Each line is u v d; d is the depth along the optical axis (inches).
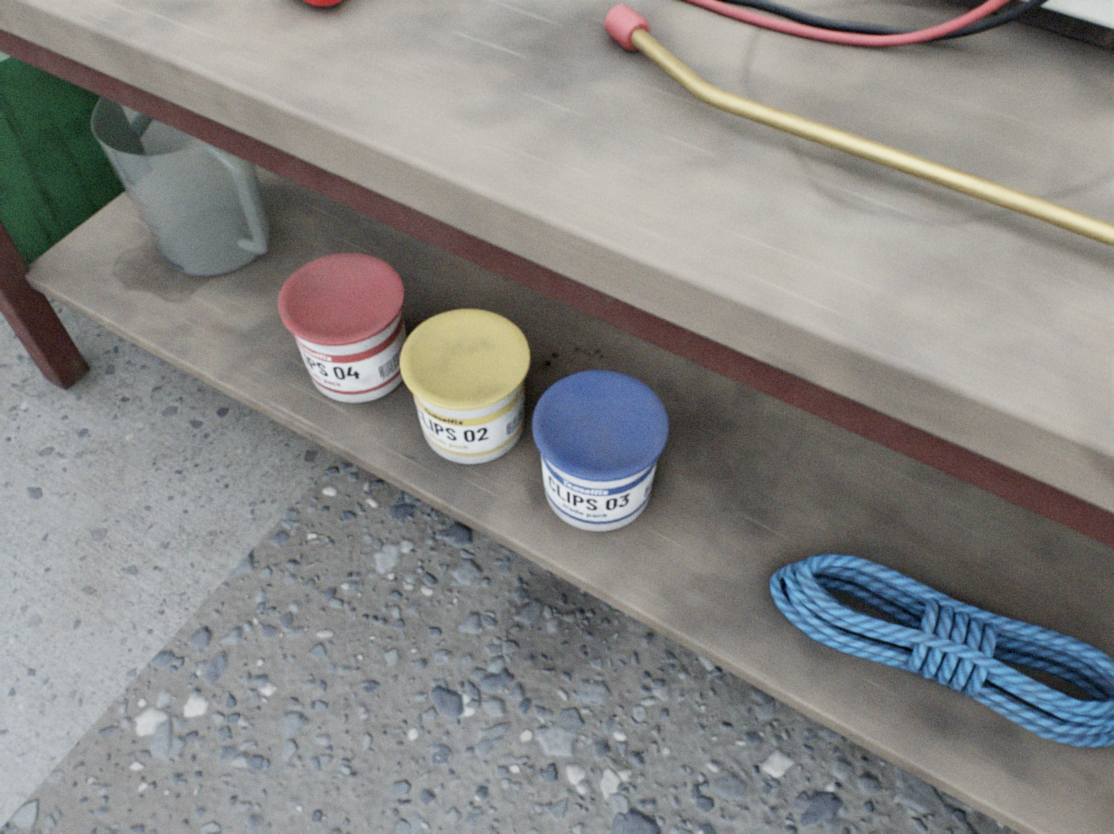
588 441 31.82
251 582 40.65
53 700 37.72
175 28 21.53
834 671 31.22
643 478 32.32
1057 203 17.98
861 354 16.05
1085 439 14.89
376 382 37.00
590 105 19.83
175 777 35.98
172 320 40.34
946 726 30.17
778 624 32.17
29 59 26.26
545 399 32.80
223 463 44.20
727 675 38.13
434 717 37.21
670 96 19.98
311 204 44.55
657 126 19.41
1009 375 15.58
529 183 18.43
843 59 20.68
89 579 40.80
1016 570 33.32
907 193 18.16
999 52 20.81
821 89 20.07
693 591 32.87
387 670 38.33
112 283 41.62
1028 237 17.45
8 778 35.95
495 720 37.12
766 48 20.94
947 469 18.32
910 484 35.39
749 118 18.71
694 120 19.51
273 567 41.05
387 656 38.67
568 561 33.56
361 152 19.52
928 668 29.57
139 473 43.91
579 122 19.51
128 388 46.81
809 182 18.37
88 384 46.97
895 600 31.55
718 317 17.24
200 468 44.05
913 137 19.13
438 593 40.26
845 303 16.53
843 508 34.79
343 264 36.75
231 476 43.78
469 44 21.10
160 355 39.80
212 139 24.11
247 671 38.37
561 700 37.56
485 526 34.48
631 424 32.22
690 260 17.18
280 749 36.56
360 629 39.35
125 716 37.34
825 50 20.88
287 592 40.36
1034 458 15.63
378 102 19.91
